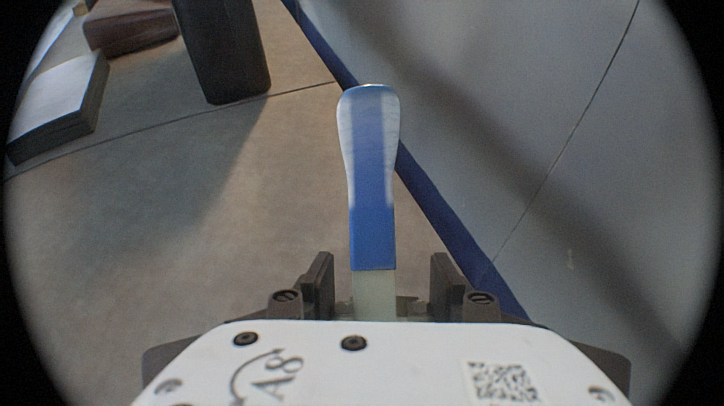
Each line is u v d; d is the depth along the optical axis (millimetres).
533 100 499
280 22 850
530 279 639
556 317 591
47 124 489
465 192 782
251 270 372
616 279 439
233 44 517
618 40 337
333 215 423
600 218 442
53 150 523
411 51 817
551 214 536
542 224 564
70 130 522
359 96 138
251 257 383
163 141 527
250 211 428
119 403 273
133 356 305
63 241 395
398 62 905
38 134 489
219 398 52
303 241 397
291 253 387
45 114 503
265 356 65
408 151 1029
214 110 589
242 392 53
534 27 448
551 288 585
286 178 467
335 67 1541
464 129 706
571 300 542
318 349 68
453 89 698
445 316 118
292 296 113
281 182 462
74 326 320
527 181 570
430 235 402
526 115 524
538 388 53
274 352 66
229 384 55
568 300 549
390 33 894
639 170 365
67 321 323
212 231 408
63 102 524
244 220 419
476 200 747
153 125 558
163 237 401
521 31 473
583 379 55
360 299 125
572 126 444
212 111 580
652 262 376
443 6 633
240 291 355
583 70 398
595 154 421
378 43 991
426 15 701
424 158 936
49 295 342
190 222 417
